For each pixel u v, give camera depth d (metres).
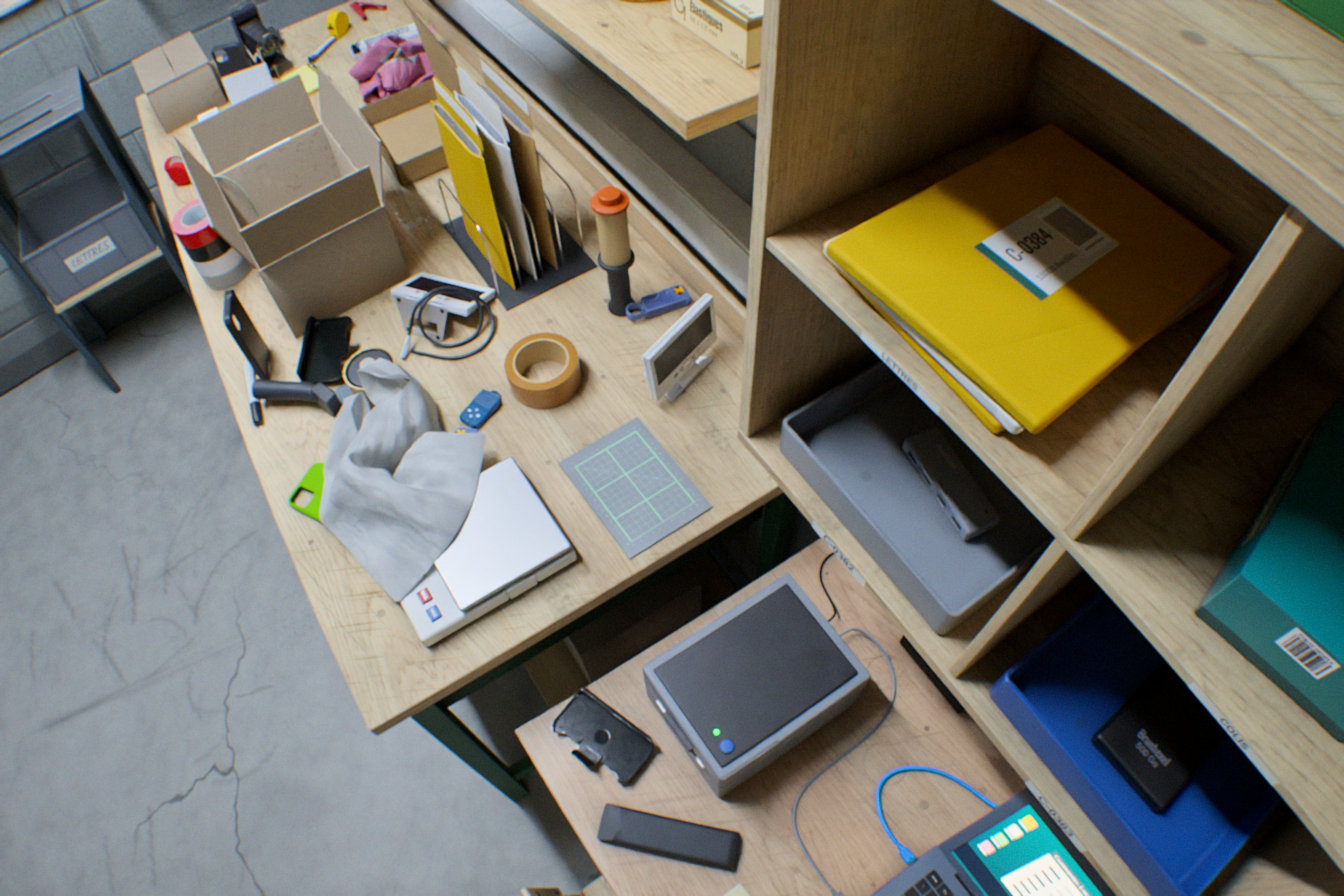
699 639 1.039
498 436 1.183
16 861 1.640
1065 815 0.564
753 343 0.637
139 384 2.425
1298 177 0.217
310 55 1.789
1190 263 0.480
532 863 1.690
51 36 1.784
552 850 1.704
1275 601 0.344
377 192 1.219
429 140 1.559
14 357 2.373
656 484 1.132
